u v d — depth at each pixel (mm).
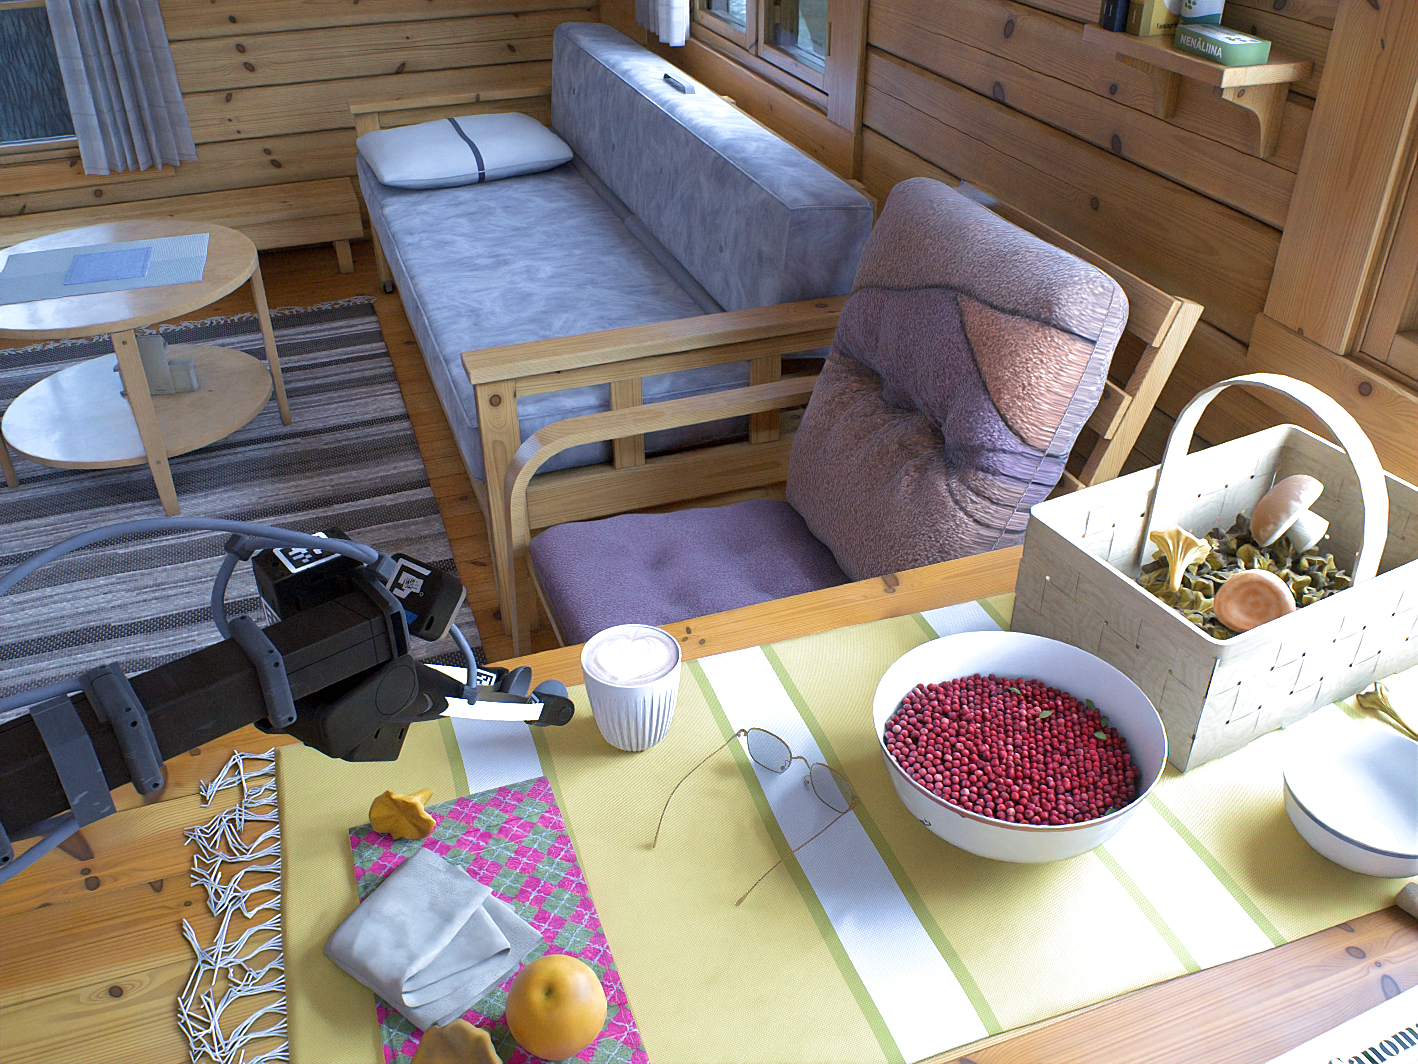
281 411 3176
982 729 1065
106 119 3786
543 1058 844
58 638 2449
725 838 1043
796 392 2089
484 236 3051
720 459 2425
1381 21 1318
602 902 986
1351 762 1067
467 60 4189
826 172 2442
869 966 933
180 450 2795
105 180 3970
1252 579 1156
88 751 577
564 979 842
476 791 1090
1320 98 1417
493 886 995
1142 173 1773
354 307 3857
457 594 829
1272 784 1091
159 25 3726
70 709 590
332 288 4009
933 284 1725
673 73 3055
